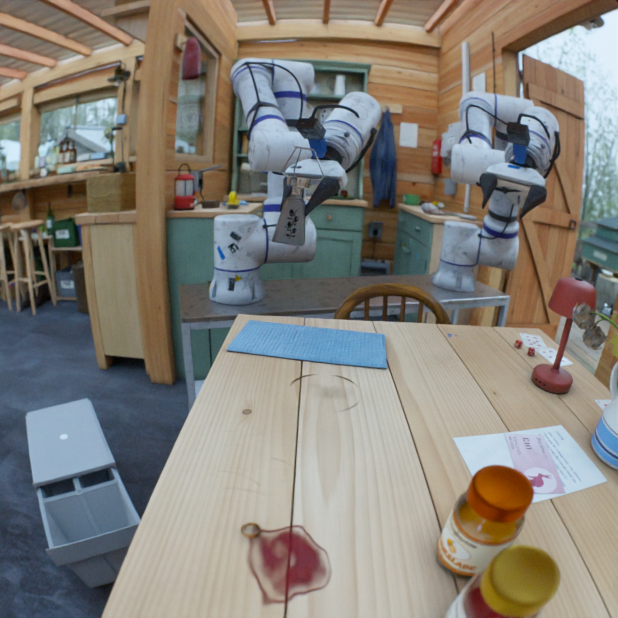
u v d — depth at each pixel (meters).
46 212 3.234
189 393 1.245
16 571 0.741
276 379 0.647
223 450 0.467
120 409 1.709
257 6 2.376
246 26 2.580
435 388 0.633
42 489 0.863
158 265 1.745
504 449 0.468
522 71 1.660
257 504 0.384
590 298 0.535
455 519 0.285
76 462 0.968
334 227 2.844
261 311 1.240
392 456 0.469
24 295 3.033
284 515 0.371
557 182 1.908
